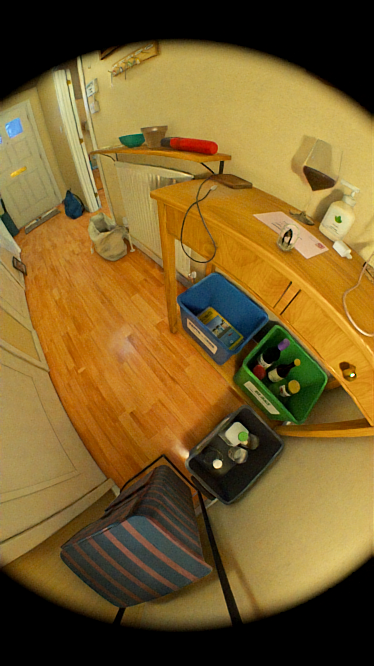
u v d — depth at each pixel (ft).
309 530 0.623
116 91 1.155
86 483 1.858
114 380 3.258
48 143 4.333
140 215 3.253
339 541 0.338
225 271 1.375
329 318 0.821
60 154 4.640
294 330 1.131
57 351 3.522
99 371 3.334
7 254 4.021
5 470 0.888
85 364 3.395
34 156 4.406
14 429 1.395
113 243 4.259
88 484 1.875
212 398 3.097
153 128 1.320
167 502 1.157
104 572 0.477
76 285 4.366
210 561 0.902
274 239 0.951
